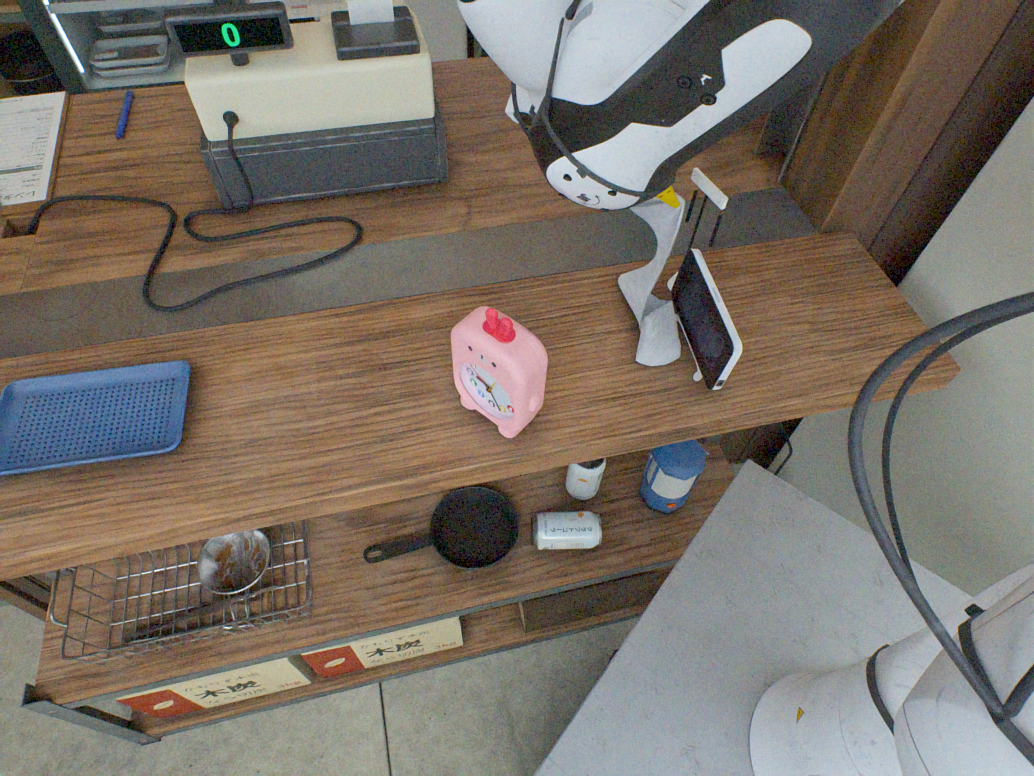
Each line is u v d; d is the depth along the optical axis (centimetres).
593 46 39.4
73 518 64.7
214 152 85.5
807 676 55.8
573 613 140.1
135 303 81.9
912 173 91.3
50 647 104.6
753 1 26.2
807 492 135.0
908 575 22.8
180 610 108.7
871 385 21.1
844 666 59.7
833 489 126.2
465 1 43.1
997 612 27.0
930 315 95.9
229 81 80.8
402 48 83.6
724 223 94.8
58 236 88.9
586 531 112.7
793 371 78.9
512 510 117.6
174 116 106.6
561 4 42.5
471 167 101.1
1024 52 78.9
